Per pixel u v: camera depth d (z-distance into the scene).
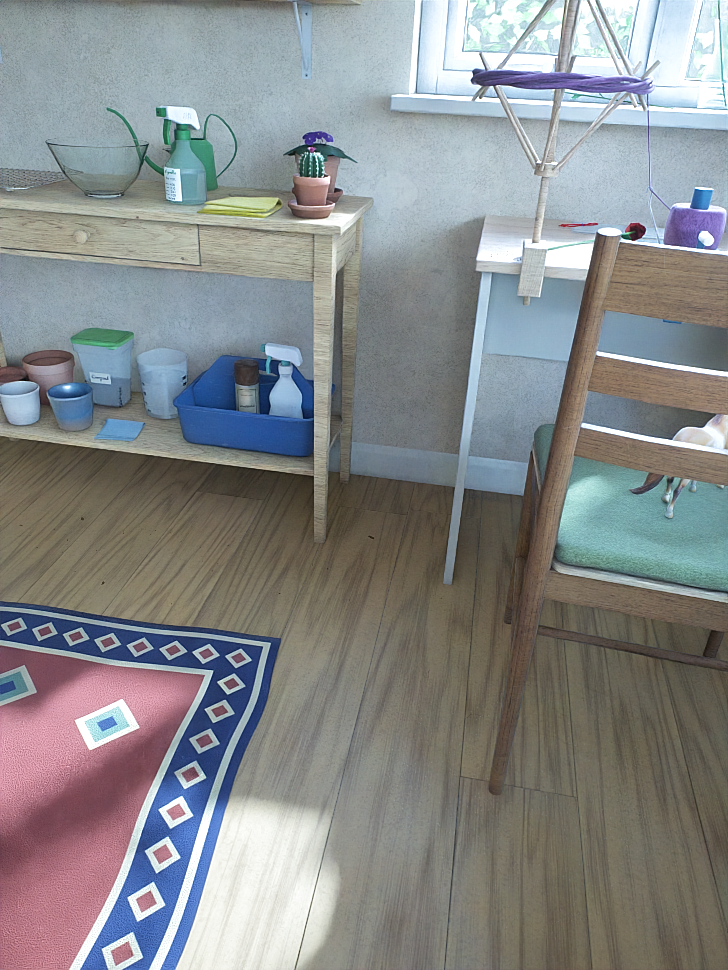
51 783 1.181
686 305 0.762
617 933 1.018
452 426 2.007
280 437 1.747
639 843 1.139
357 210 1.567
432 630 1.551
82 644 1.455
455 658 1.480
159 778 1.195
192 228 1.490
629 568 0.995
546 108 1.523
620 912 1.044
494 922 1.024
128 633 1.488
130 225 1.510
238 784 1.201
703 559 0.994
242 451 1.790
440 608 1.616
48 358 2.010
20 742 1.248
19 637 1.466
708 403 0.818
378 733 1.305
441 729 1.319
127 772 1.205
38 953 0.958
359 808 1.172
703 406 0.821
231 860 1.087
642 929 1.024
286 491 2.027
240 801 1.174
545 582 1.038
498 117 1.627
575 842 1.136
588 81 1.048
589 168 1.643
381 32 1.589
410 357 1.933
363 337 1.930
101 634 1.482
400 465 2.087
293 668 1.436
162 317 2.007
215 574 1.687
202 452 1.776
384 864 1.092
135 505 1.931
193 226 1.487
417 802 1.186
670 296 0.764
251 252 1.494
